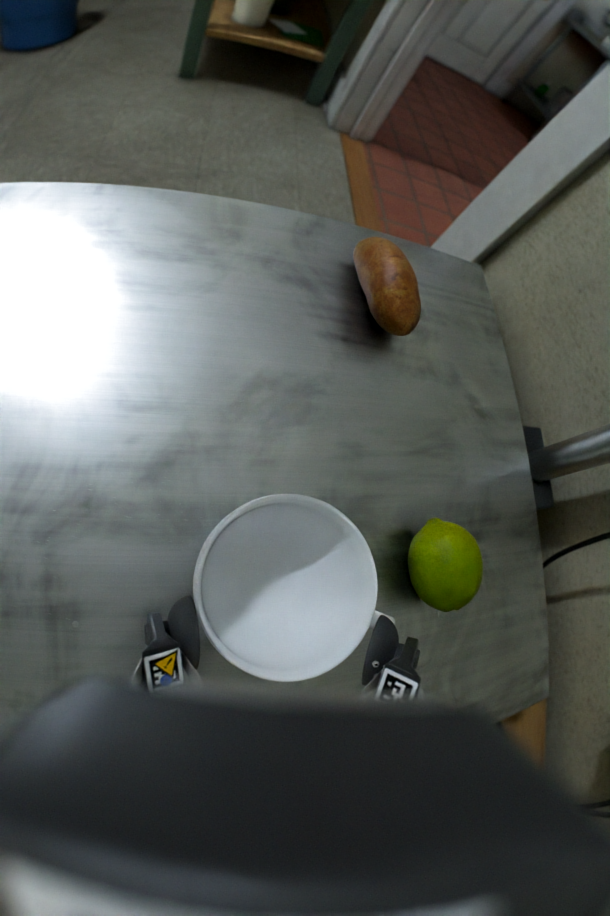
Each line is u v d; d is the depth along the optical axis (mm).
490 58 1912
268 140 1093
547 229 468
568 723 396
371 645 184
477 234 579
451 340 391
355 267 368
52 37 851
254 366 301
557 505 468
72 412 242
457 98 1846
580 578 424
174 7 1218
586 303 423
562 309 459
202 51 1147
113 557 230
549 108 1967
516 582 344
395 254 316
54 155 800
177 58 1084
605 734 342
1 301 236
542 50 1750
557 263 460
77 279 264
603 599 389
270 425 294
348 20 890
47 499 222
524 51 1784
